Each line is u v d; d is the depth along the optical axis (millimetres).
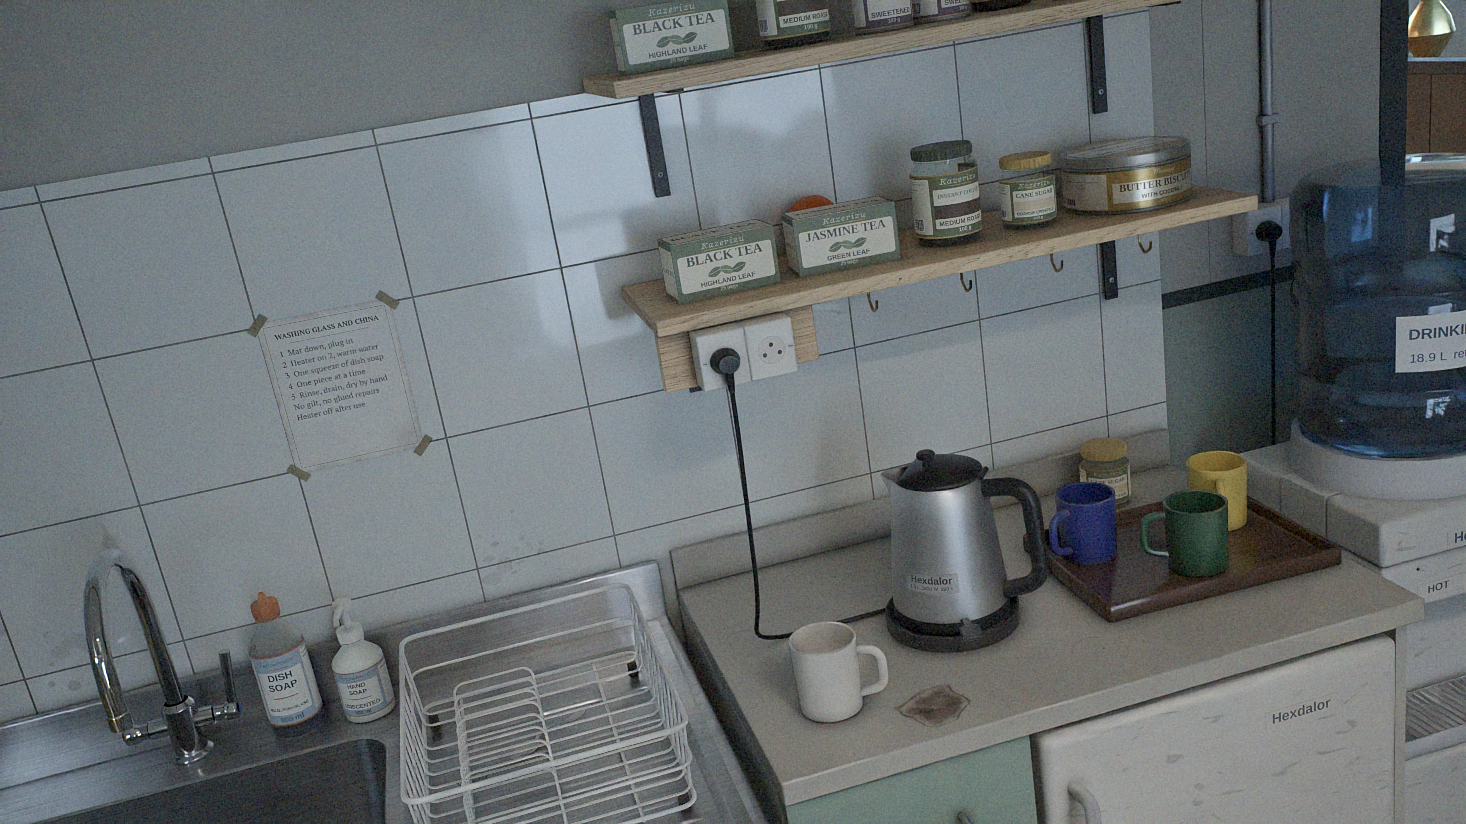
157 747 1730
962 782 1441
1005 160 1665
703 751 1517
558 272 1712
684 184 1724
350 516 1730
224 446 1663
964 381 1913
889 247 1621
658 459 1822
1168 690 1467
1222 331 2011
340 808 1693
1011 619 1589
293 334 1646
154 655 1641
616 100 1671
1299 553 1667
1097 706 1447
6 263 1540
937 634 1581
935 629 1579
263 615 1652
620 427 1794
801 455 1877
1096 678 1469
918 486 1542
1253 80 1907
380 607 1776
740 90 1709
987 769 1445
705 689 1808
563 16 1631
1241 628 1526
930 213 1643
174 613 1705
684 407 1810
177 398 1632
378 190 1625
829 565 1863
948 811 1447
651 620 1865
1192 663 1469
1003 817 1469
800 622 1709
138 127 1542
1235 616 1554
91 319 1581
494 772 1512
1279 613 1545
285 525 1711
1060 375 1952
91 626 1418
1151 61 1856
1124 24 1824
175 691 1661
